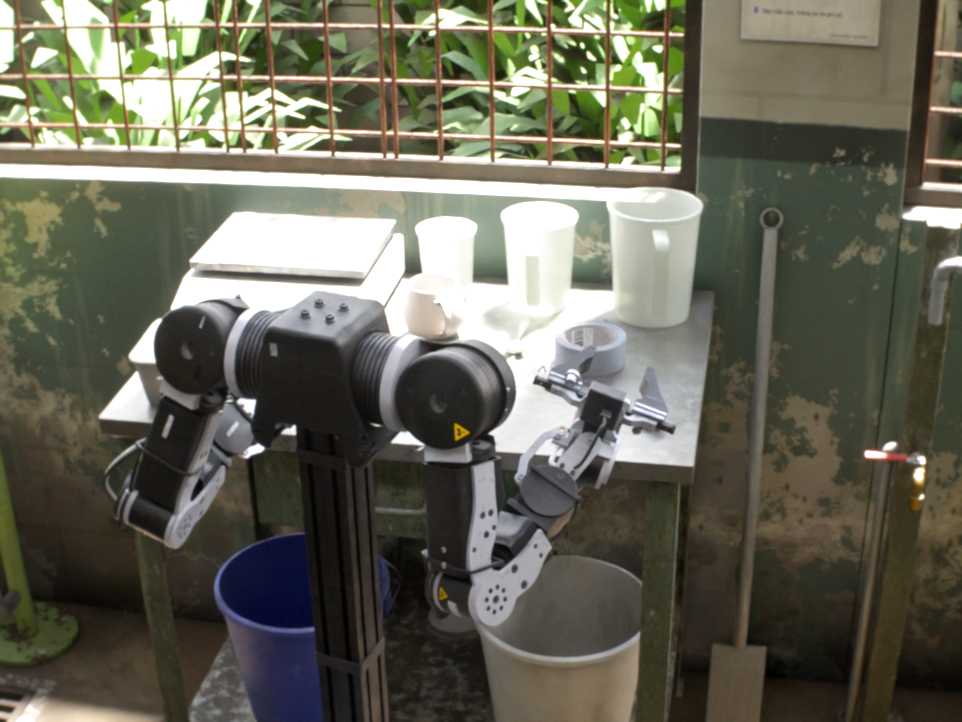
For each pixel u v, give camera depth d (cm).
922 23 238.5
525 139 262.9
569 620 257.4
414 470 216.9
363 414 158.3
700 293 257.1
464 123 430.3
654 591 218.4
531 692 234.2
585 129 394.7
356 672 177.0
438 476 156.7
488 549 157.8
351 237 252.9
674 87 420.5
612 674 233.2
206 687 264.7
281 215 263.0
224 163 273.7
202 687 264.6
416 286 243.5
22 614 305.7
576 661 228.0
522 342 241.1
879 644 264.8
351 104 559.2
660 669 224.6
